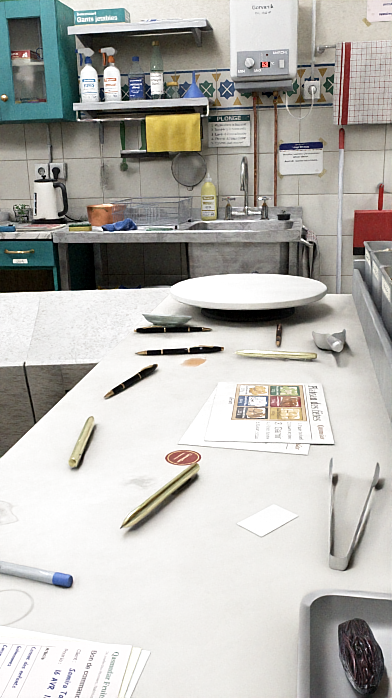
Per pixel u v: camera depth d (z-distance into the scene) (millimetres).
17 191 3548
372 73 3013
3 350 1715
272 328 1269
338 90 3061
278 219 3274
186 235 2870
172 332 1259
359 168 3225
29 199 3551
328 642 443
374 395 900
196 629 460
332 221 3314
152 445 760
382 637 446
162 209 3424
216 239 2853
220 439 766
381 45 2978
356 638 411
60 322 1815
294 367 1029
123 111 3340
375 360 990
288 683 411
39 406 1748
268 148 3270
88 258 3483
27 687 411
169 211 3421
